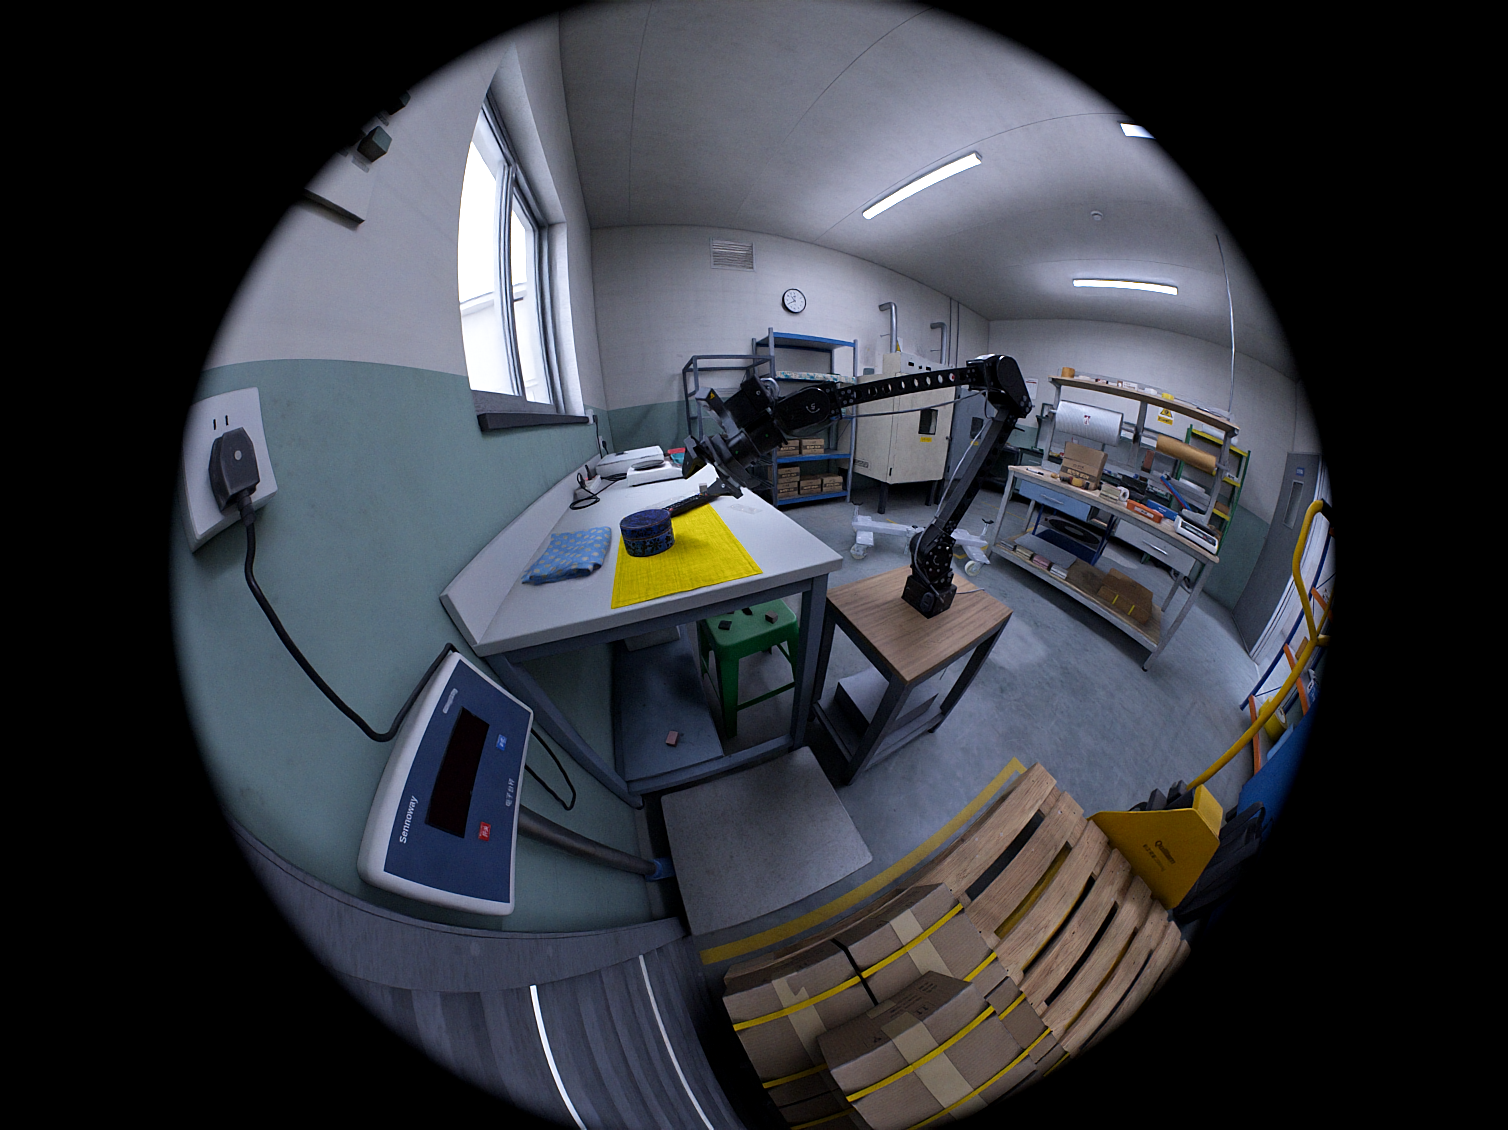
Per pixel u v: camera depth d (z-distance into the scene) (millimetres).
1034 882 288
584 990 100
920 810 655
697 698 929
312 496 78
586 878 322
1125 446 1823
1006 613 572
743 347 2405
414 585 216
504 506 475
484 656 324
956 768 744
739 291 2101
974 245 1378
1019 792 512
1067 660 1000
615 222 1358
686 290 1958
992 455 441
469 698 209
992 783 658
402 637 183
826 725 850
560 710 530
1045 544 1738
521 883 190
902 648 526
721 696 879
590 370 1577
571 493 917
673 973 250
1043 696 881
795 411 395
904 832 608
